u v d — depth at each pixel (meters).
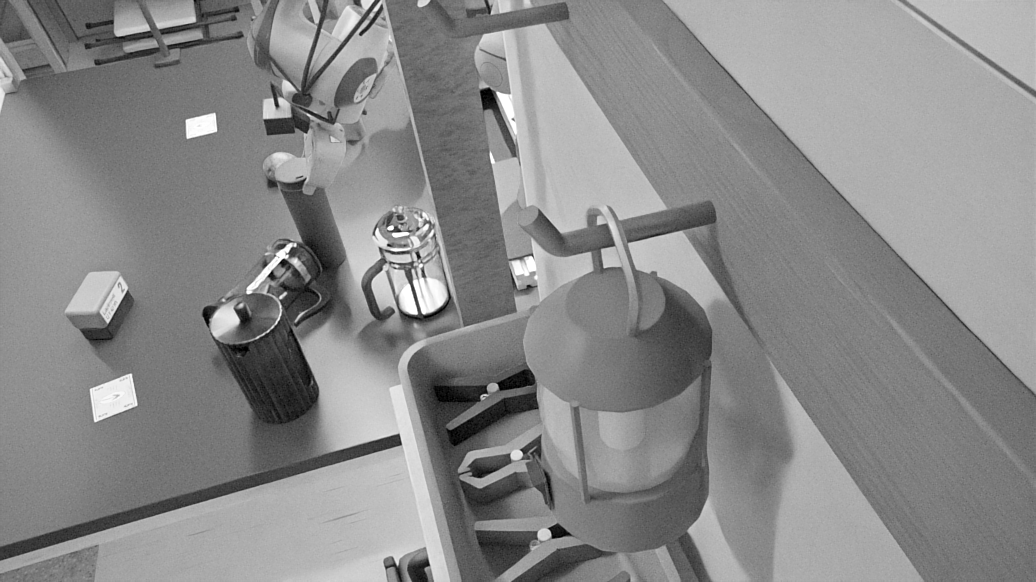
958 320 0.247
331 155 1.429
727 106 0.331
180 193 1.885
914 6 0.226
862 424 0.284
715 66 0.351
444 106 0.705
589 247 0.345
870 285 0.260
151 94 2.184
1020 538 0.223
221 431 1.416
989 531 0.234
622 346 0.362
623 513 0.423
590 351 0.366
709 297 0.445
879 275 0.262
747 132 0.319
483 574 0.668
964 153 0.228
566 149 0.669
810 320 0.298
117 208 1.868
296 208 1.551
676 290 0.394
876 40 0.250
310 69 1.305
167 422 1.442
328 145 1.430
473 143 0.737
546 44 0.636
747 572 0.522
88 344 1.589
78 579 2.160
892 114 0.252
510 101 1.945
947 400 0.234
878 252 0.269
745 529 0.501
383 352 1.499
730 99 0.334
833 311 0.280
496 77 1.369
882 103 0.255
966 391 0.230
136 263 1.735
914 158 0.248
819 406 0.311
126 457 1.401
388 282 1.622
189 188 1.894
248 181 1.891
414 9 0.644
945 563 0.261
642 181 0.501
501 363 0.797
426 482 0.665
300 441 1.384
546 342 0.381
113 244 1.784
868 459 0.287
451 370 0.786
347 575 1.824
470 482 0.698
